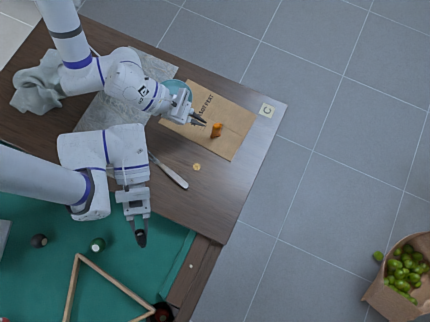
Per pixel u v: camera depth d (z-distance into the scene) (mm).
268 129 1304
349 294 1962
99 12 2411
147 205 1032
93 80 1079
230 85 1349
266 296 1932
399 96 2361
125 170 987
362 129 2271
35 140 1236
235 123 1298
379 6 2576
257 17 2481
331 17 2520
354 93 2347
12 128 1244
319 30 2481
